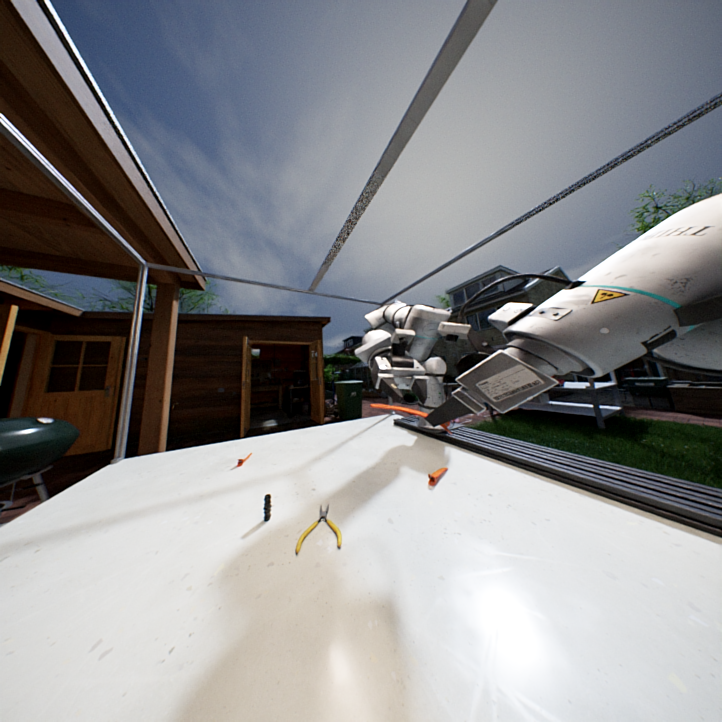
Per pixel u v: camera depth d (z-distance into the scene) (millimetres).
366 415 3883
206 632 219
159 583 275
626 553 290
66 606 251
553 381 166
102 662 199
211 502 452
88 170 865
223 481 543
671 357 194
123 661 199
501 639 204
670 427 2279
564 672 180
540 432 2368
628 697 165
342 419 3620
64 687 183
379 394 6493
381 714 162
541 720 156
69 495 505
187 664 195
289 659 196
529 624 215
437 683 177
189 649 206
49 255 1429
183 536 356
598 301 158
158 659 199
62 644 214
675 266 139
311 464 625
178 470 621
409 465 591
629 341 149
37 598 262
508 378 181
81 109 639
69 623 233
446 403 213
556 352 176
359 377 9904
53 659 203
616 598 235
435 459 624
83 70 628
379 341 408
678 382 3543
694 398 3023
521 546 309
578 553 293
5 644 216
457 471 545
